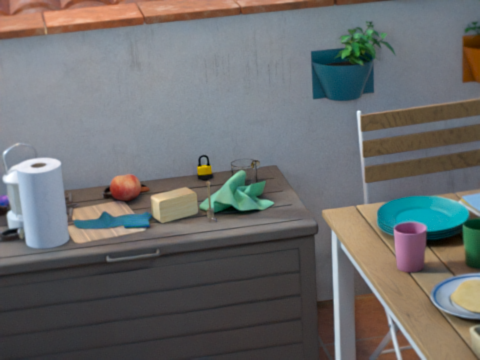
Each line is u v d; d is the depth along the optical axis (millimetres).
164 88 3822
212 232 3438
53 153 3820
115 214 3597
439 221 2845
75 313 3416
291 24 3836
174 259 3425
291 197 3663
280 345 3589
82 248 3380
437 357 2278
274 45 3848
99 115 3809
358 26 3884
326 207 4077
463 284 2510
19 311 3379
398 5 3887
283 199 3643
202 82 3841
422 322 2417
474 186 4166
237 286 3490
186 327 3502
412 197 2957
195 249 3409
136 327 3469
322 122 3970
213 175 3877
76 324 3428
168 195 3530
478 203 2946
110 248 3369
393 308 2489
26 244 3421
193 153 3916
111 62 3759
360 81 3866
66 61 3729
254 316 3535
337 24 3867
